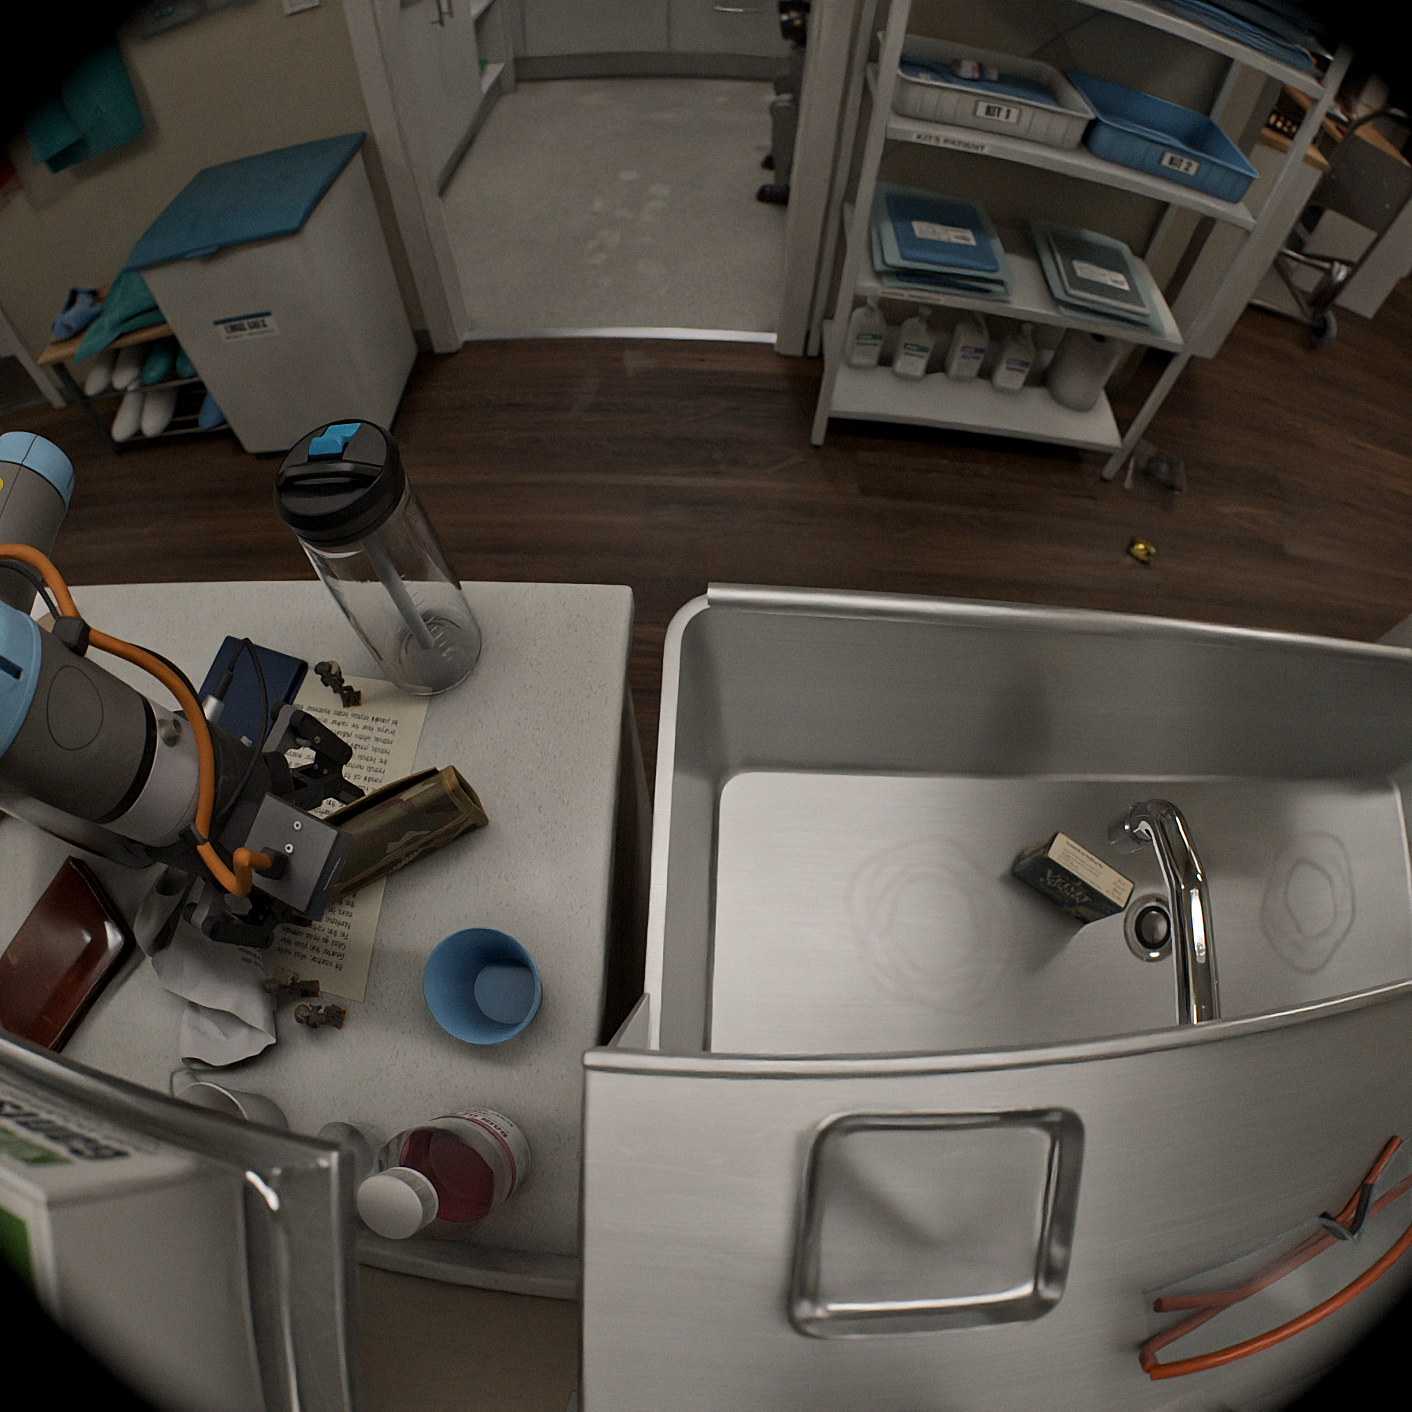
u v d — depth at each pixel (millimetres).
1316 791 879
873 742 817
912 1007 777
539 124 2450
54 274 1406
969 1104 216
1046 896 818
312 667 587
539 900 528
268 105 1144
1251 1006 771
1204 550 1767
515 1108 473
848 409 1686
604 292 2016
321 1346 122
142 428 1704
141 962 487
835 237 1562
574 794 558
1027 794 870
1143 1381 171
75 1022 456
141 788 271
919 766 865
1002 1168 206
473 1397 233
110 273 1467
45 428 1855
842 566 1690
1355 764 854
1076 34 1004
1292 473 1910
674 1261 195
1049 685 708
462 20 1848
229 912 375
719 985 782
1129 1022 769
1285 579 1753
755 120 2480
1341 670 656
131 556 1661
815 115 1274
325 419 1631
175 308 1243
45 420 1869
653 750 1520
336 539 393
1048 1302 179
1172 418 1944
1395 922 806
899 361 1688
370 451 388
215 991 443
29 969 452
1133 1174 204
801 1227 189
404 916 519
